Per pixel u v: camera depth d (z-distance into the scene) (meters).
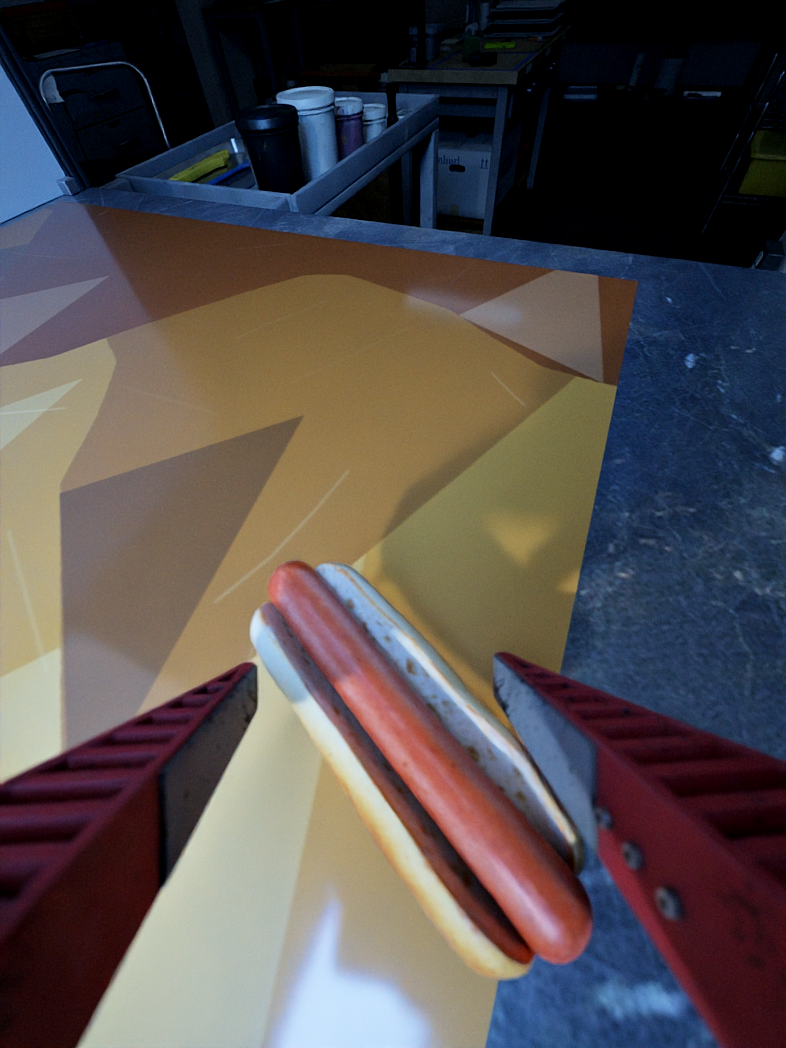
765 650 0.198
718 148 3.128
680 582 0.220
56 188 0.613
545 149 3.316
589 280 0.400
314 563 0.236
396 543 0.241
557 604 0.215
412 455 0.280
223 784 0.177
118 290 0.437
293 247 0.475
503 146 2.110
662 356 0.330
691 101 3.042
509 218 2.599
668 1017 0.135
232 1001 0.140
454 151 2.089
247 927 0.151
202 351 0.364
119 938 0.060
